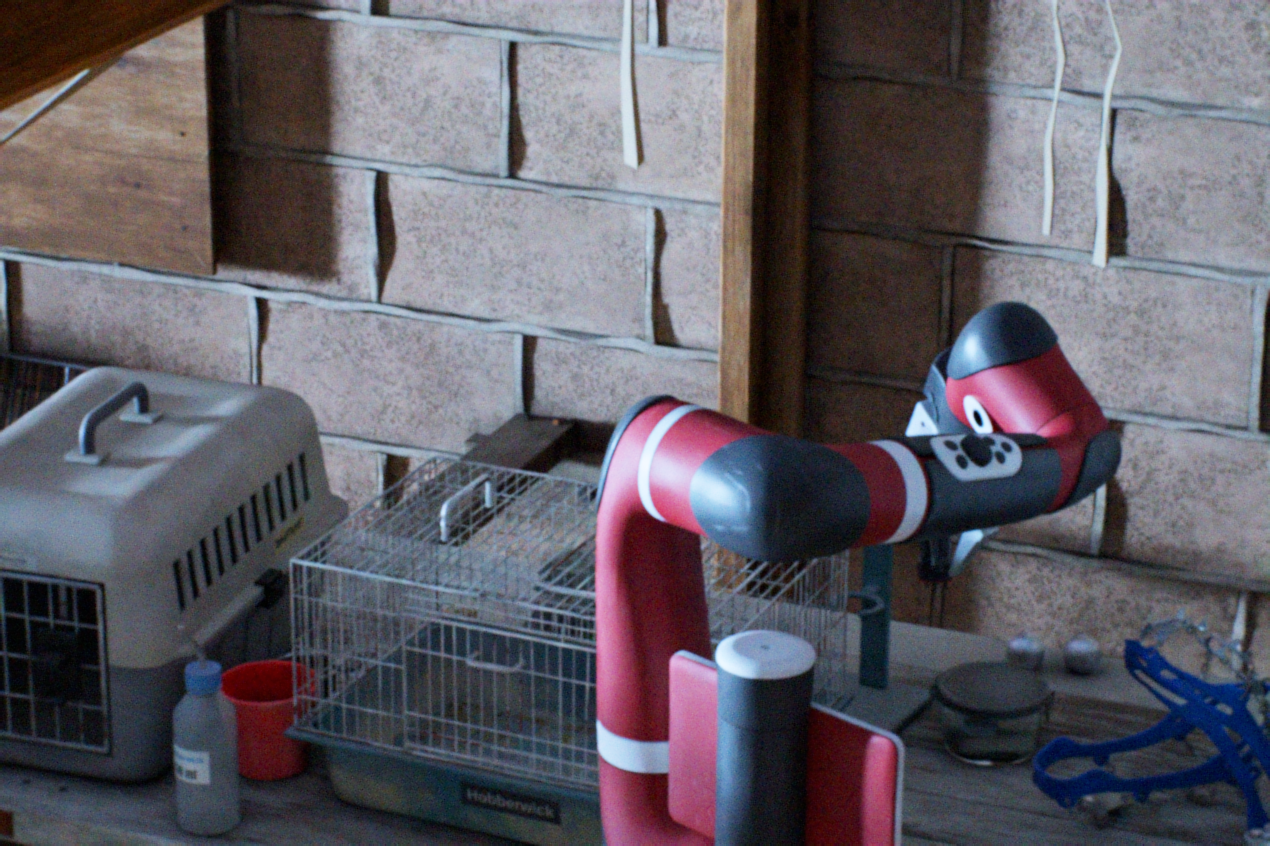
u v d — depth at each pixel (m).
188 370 4.915
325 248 4.764
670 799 3.053
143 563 3.488
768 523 2.860
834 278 4.485
